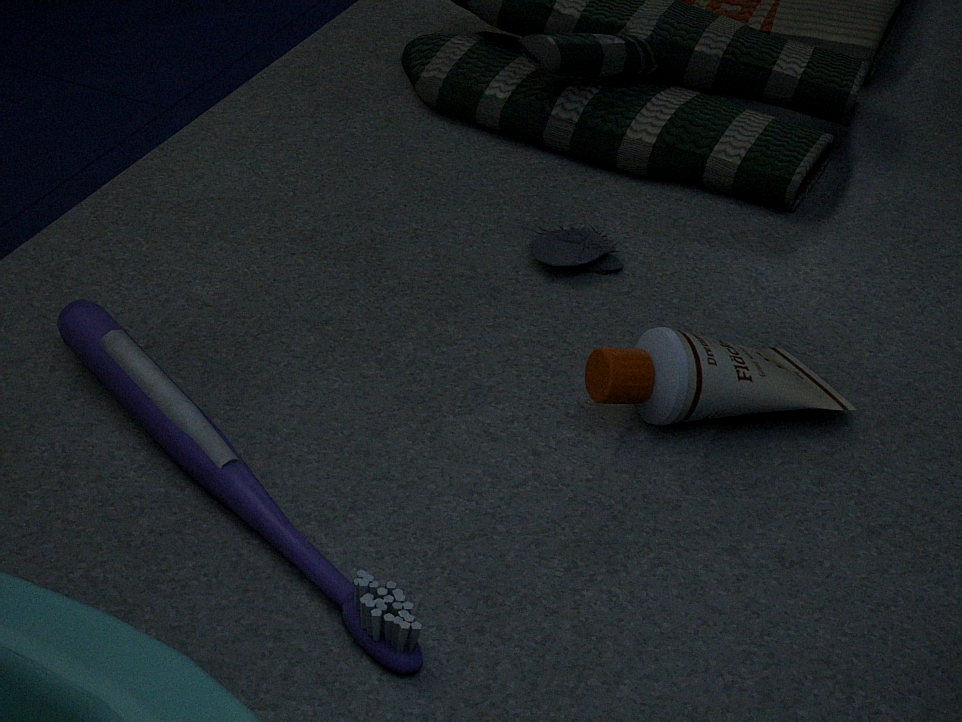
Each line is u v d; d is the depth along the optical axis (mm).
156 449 596
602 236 709
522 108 770
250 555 556
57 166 2588
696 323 673
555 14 786
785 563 566
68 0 3037
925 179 772
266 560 555
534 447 607
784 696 519
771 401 612
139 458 592
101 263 685
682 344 604
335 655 523
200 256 693
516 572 556
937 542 578
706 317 677
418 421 616
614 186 753
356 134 778
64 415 608
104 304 663
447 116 796
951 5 921
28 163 2591
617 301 683
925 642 541
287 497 579
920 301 694
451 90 783
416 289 682
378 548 562
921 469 609
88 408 612
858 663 532
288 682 514
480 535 569
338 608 539
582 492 589
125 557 552
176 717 340
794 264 711
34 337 644
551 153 773
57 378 625
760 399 611
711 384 604
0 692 353
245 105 794
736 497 591
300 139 772
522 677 520
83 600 536
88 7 3019
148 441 599
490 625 537
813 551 572
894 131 806
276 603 539
